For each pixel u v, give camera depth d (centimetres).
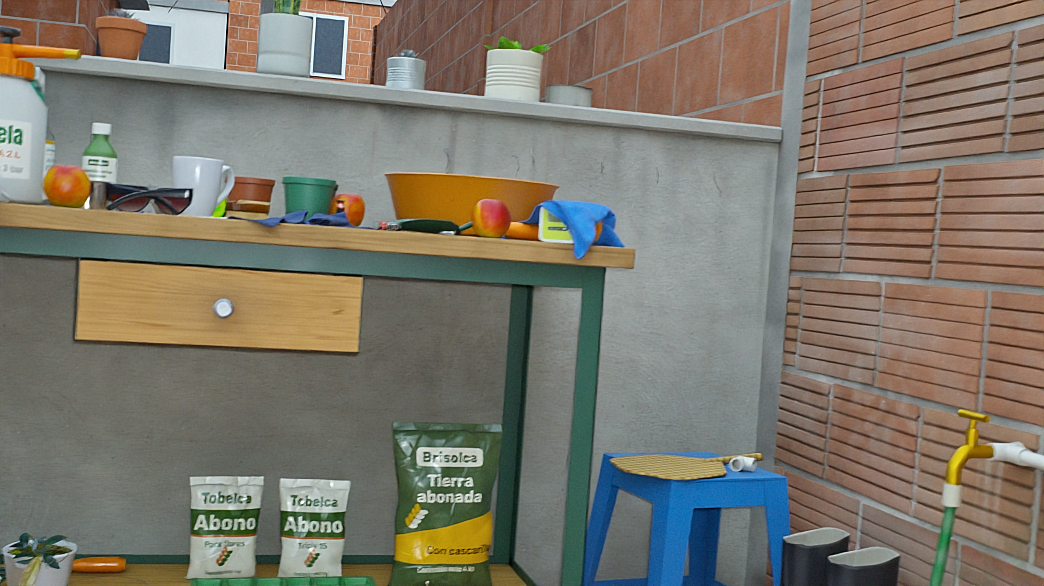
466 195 211.9
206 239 181.1
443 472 226.2
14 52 185.9
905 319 214.3
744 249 266.7
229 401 240.4
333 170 242.6
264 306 186.5
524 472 257.1
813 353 246.3
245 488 227.1
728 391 267.9
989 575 187.2
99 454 234.6
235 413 240.8
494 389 254.2
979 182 195.8
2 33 185.3
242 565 226.4
